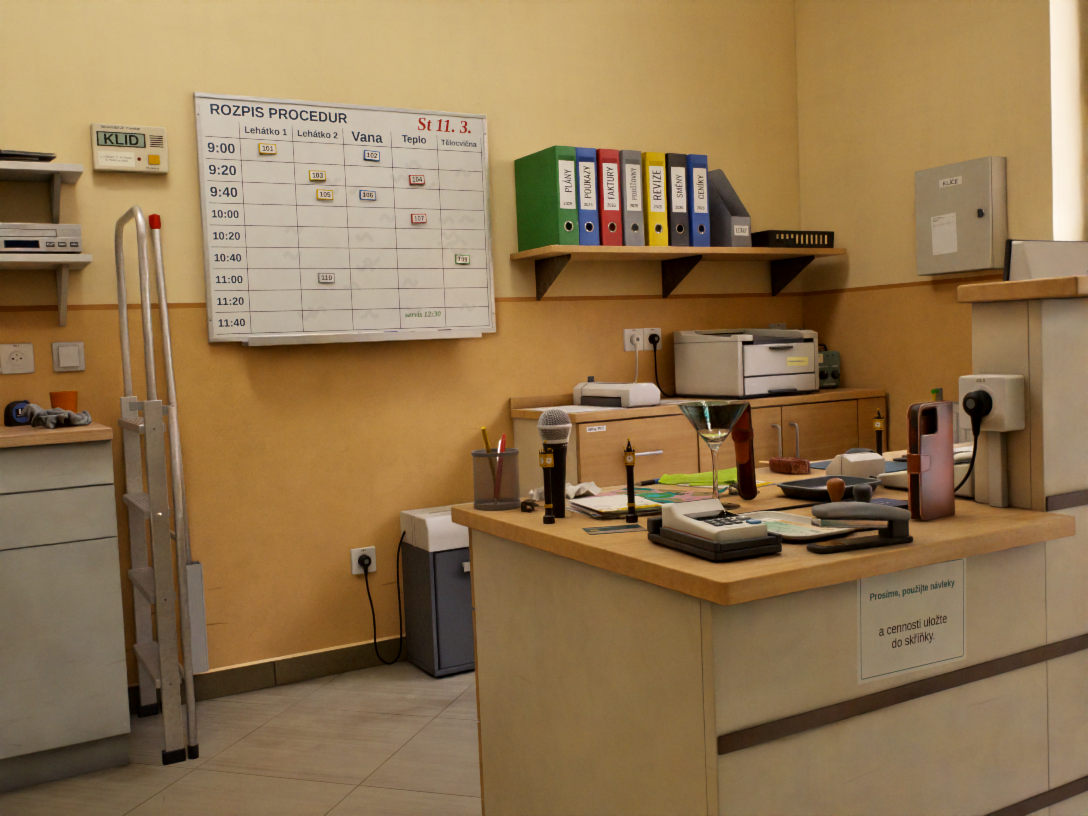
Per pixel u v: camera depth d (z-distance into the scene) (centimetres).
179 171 303.0
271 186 314.1
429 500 344.6
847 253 399.7
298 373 321.9
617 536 147.3
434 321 341.3
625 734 140.7
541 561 158.3
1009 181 337.0
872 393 381.1
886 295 384.4
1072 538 155.7
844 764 133.9
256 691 316.3
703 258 385.1
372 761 258.4
